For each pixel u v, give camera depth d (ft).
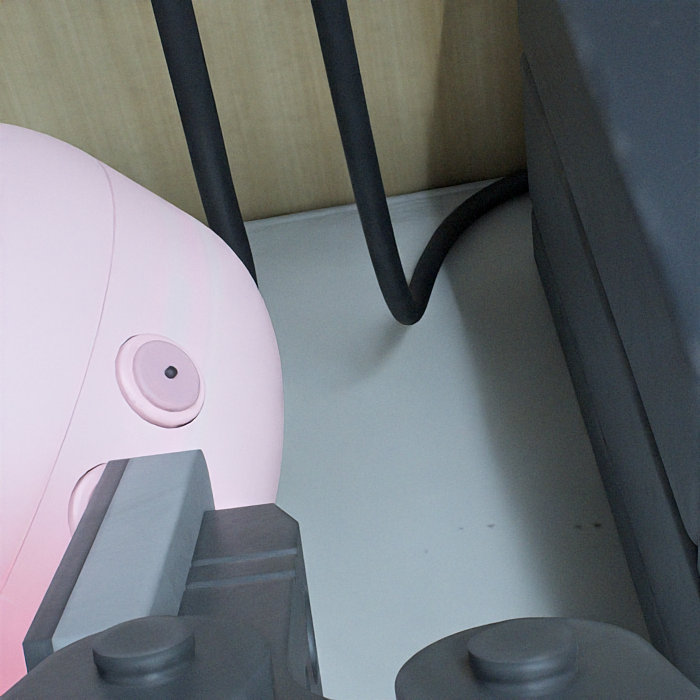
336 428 1.649
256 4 1.650
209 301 0.482
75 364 0.433
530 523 1.554
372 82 1.743
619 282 1.231
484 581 1.519
